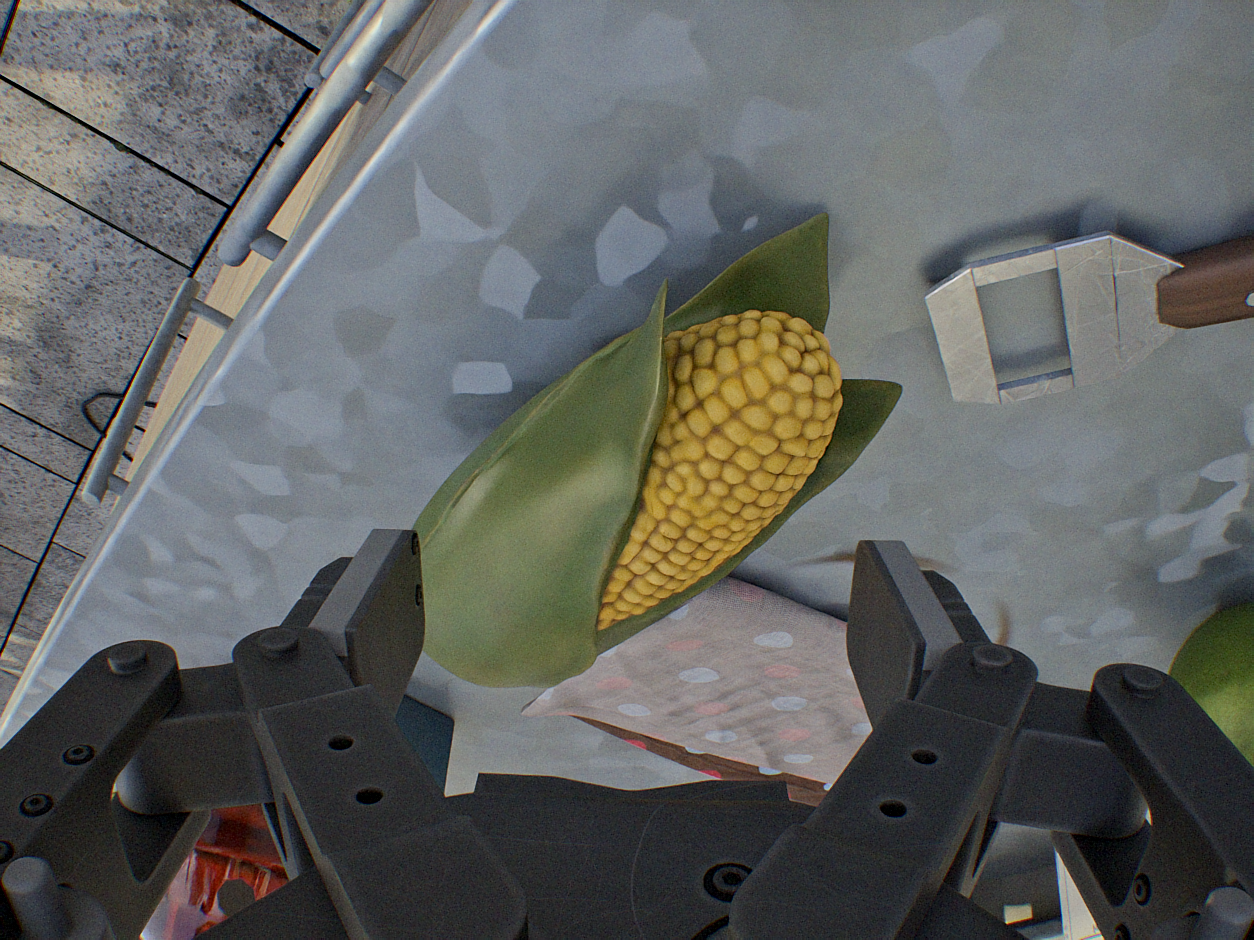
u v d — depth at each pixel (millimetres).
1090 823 108
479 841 72
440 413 250
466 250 207
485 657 229
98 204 1242
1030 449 247
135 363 1508
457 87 175
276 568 318
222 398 250
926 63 164
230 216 1262
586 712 374
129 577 333
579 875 80
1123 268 188
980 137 175
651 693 354
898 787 83
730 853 83
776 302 199
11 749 90
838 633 311
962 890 96
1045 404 233
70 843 84
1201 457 244
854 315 215
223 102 1113
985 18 155
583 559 197
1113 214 185
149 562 322
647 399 173
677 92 174
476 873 69
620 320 221
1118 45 155
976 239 195
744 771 415
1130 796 105
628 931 74
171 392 773
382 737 89
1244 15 145
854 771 85
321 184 541
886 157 181
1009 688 107
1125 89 162
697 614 294
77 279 1359
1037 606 310
